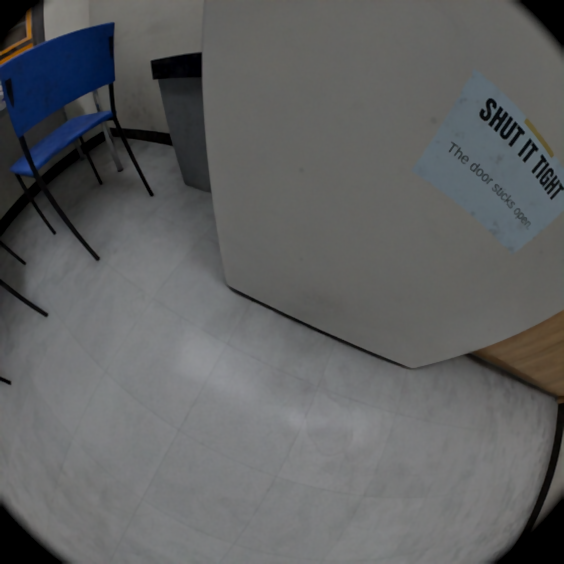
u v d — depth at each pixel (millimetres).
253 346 601
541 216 106
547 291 146
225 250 475
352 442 474
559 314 220
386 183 202
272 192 286
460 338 339
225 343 594
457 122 113
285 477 405
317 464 433
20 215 702
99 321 547
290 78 152
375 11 67
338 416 516
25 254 588
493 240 171
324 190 248
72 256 645
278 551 243
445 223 198
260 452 441
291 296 513
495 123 89
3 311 413
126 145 619
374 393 560
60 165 915
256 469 411
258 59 142
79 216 760
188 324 605
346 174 217
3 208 549
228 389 525
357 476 411
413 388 574
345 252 317
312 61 130
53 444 265
